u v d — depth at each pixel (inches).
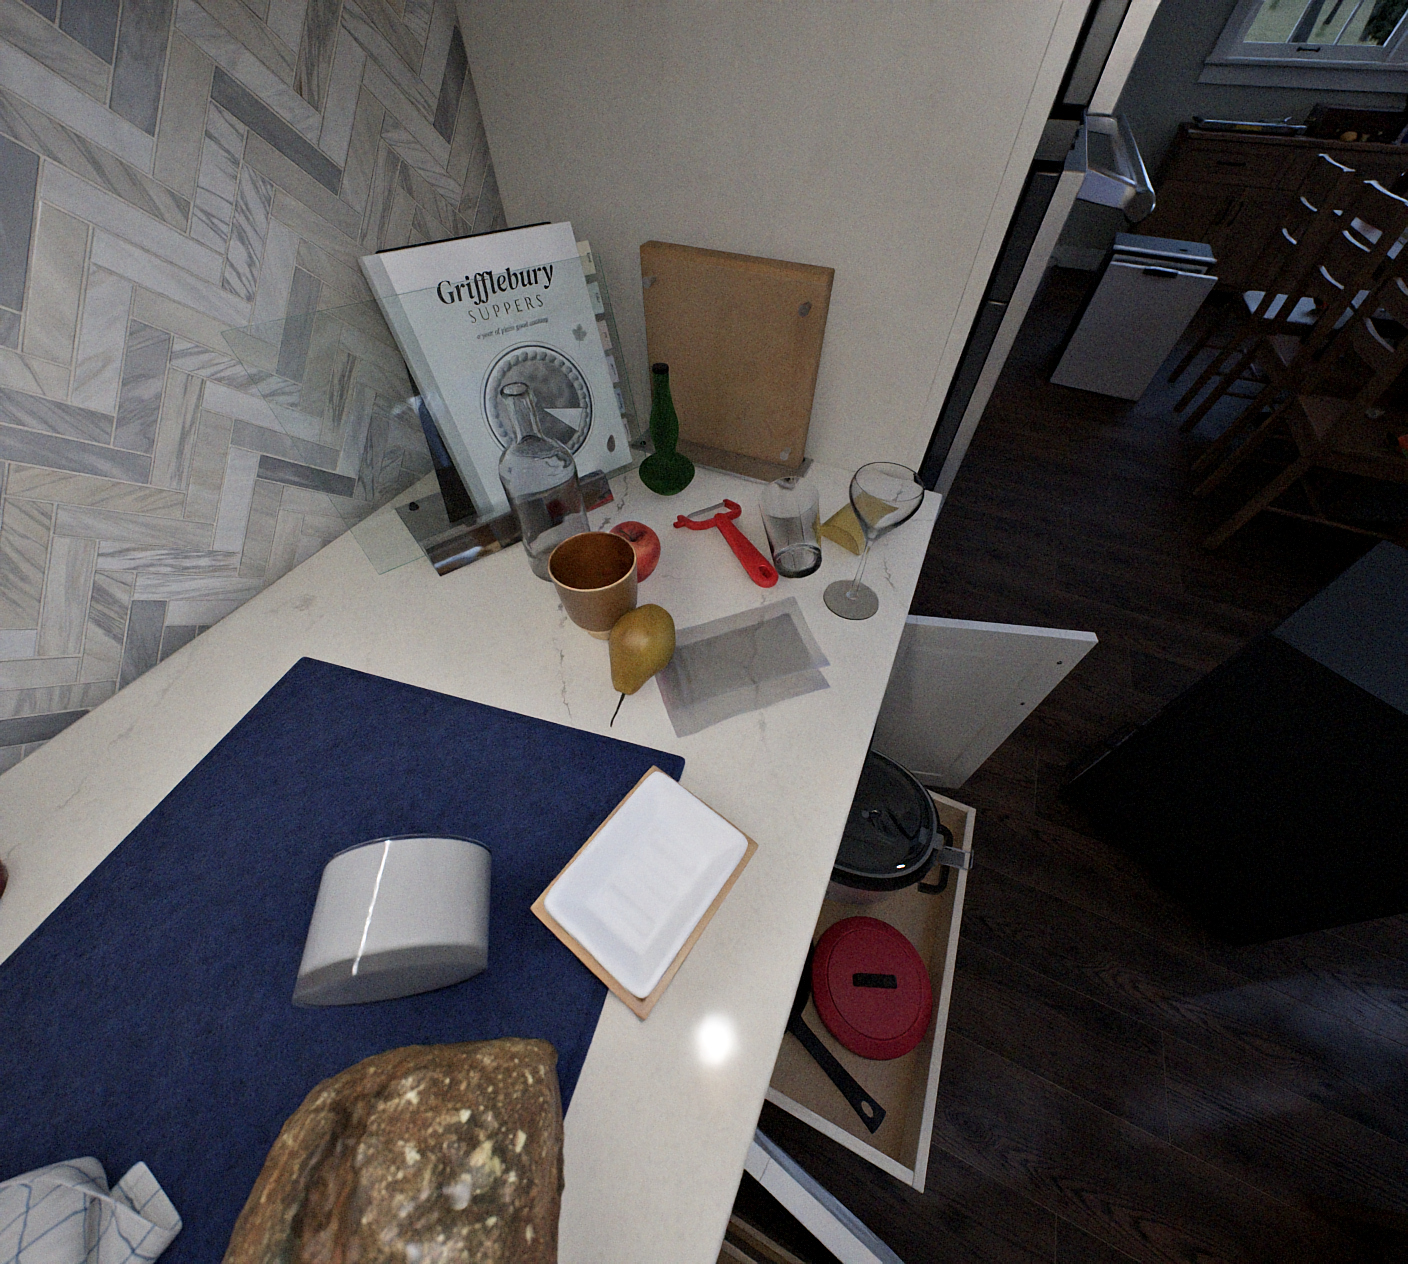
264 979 13.23
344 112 19.10
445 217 23.82
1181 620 69.95
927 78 17.26
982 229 19.30
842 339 23.98
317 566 23.06
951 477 27.99
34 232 13.89
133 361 16.32
